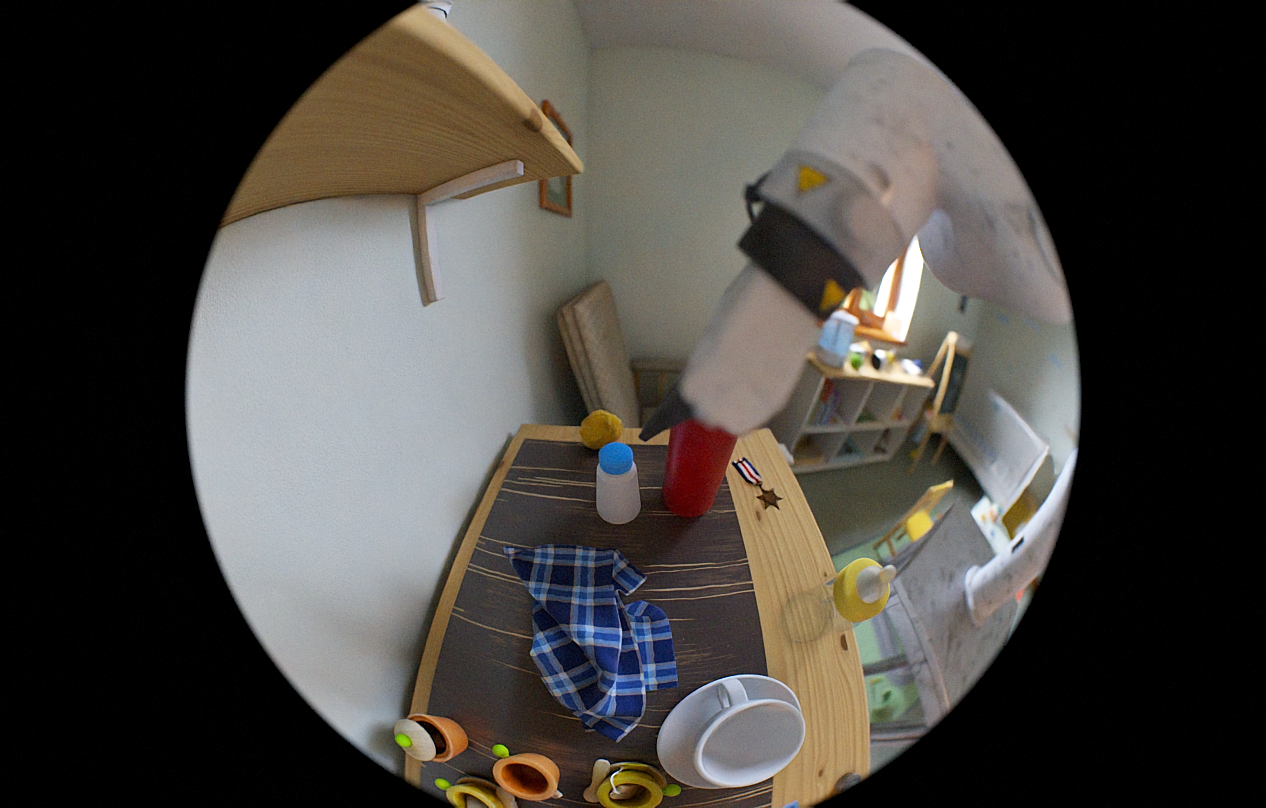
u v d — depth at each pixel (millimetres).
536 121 100
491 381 406
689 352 1326
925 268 814
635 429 476
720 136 704
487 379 393
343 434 124
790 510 310
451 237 245
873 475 1262
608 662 138
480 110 65
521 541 274
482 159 136
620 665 154
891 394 1093
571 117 528
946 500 842
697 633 183
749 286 84
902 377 961
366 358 152
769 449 423
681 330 1261
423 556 201
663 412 170
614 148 774
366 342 149
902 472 1216
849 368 998
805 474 1370
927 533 261
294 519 52
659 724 95
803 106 491
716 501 334
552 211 569
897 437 1262
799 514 301
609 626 178
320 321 91
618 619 187
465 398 331
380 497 159
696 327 1248
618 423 397
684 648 169
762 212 86
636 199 917
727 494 344
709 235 992
